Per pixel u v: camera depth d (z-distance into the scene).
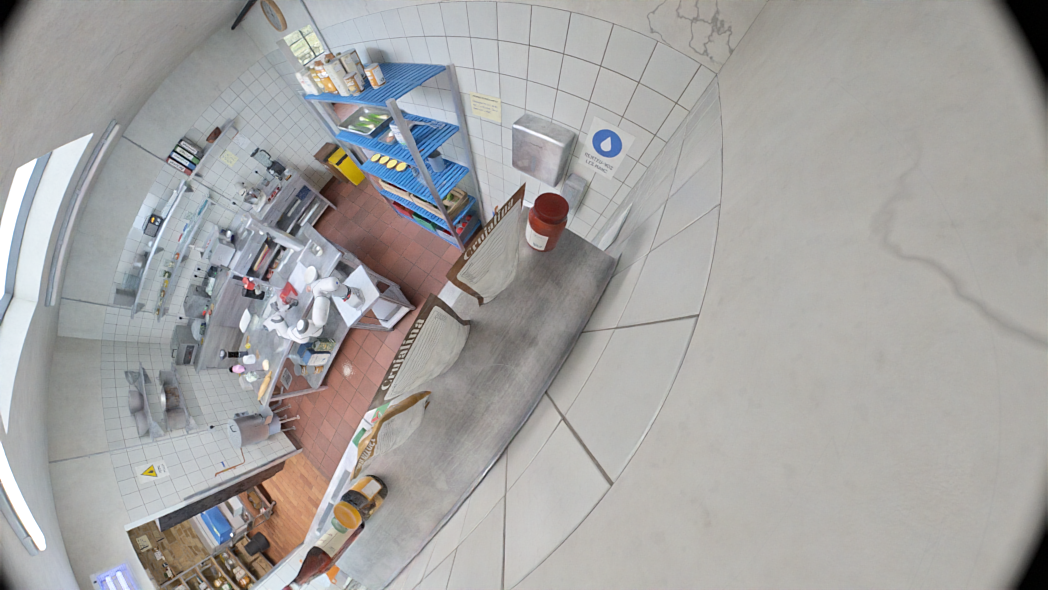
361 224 2.448
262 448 1.357
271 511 1.498
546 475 0.191
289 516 1.555
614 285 0.395
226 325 1.527
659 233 0.296
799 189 0.062
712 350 0.104
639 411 0.138
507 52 0.528
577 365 0.336
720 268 0.128
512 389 0.429
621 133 0.646
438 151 1.328
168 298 0.851
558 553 0.094
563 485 0.155
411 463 0.391
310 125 1.705
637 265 0.326
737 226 0.121
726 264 0.122
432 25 0.469
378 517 0.353
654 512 0.070
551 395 0.359
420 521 0.358
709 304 0.126
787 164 0.072
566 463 0.177
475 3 0.355
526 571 0.097
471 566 0.148
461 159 1.402
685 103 0.400
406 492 0.374
